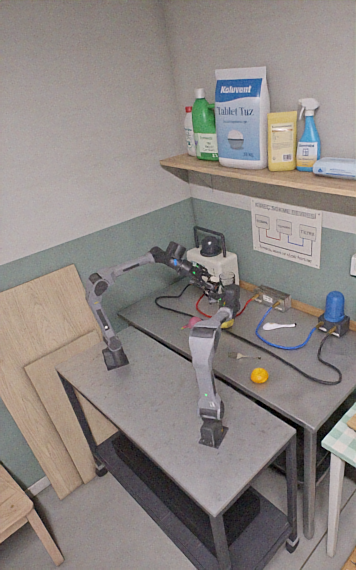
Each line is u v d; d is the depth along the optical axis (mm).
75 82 1689
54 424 2018
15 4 1492
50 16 1568
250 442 1397
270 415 1491
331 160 1526
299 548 1867
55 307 1904
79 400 2085
